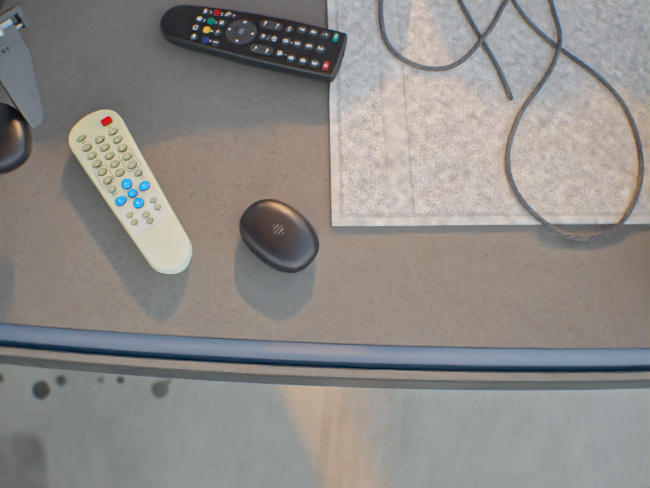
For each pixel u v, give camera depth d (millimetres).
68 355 527
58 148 595
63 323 539
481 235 565
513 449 1310
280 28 606
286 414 1339
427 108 602
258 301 546
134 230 543
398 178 578
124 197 551
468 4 644
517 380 521
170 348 537
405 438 1321
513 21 637
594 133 595
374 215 567
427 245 562
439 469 1299
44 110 609
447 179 578
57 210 574
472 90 609
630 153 588
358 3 643
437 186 576
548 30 634
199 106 608
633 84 614
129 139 572
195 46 609
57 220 570
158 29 639
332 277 553
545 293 547
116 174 559
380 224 564
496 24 636
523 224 568
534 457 1304
